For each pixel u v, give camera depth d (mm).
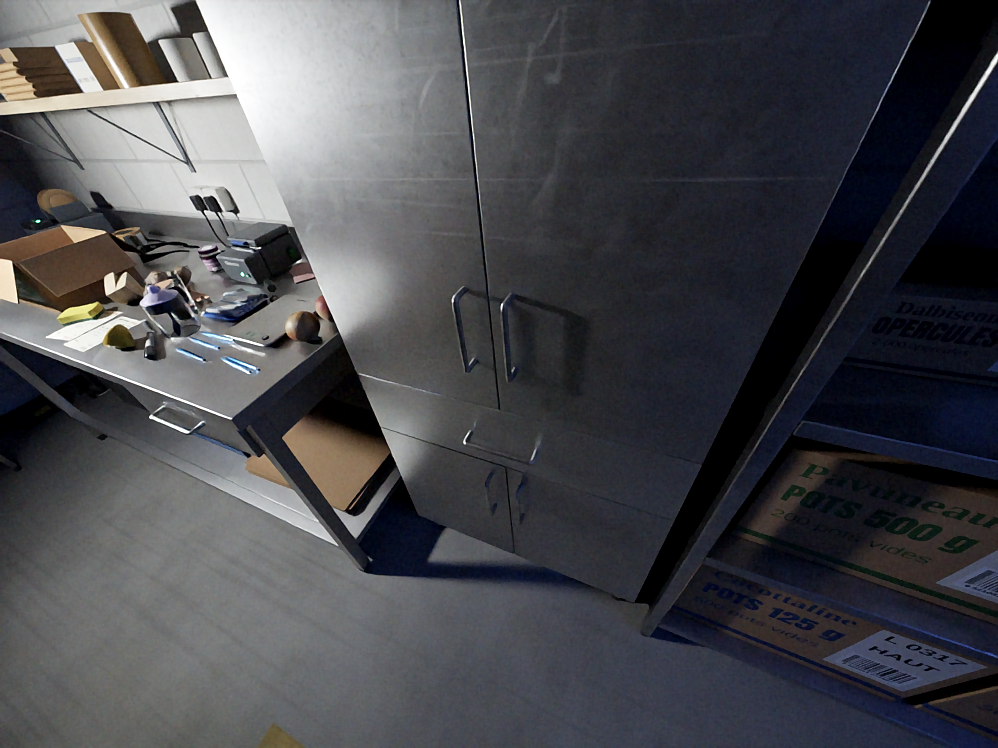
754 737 959
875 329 496
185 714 1084
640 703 1025
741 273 418
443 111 437
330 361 1035
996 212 637
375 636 1195
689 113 350
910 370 512
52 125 1540
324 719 1051
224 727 1055
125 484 1741
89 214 1652
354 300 721
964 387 493
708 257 421
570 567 1099
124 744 1044
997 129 267
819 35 290
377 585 1313
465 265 563
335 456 1468
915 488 536
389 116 466
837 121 315
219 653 1194
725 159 361
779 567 721
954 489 512
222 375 842
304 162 563
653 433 626
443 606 1246
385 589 1301
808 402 453
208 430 917
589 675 1079
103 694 1136
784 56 304
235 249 1192
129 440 1682
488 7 360
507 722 1017
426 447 986
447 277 592
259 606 1291
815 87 308
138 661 1194
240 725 1056
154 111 1267
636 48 336
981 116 266
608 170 407
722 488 633
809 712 986
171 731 1058
